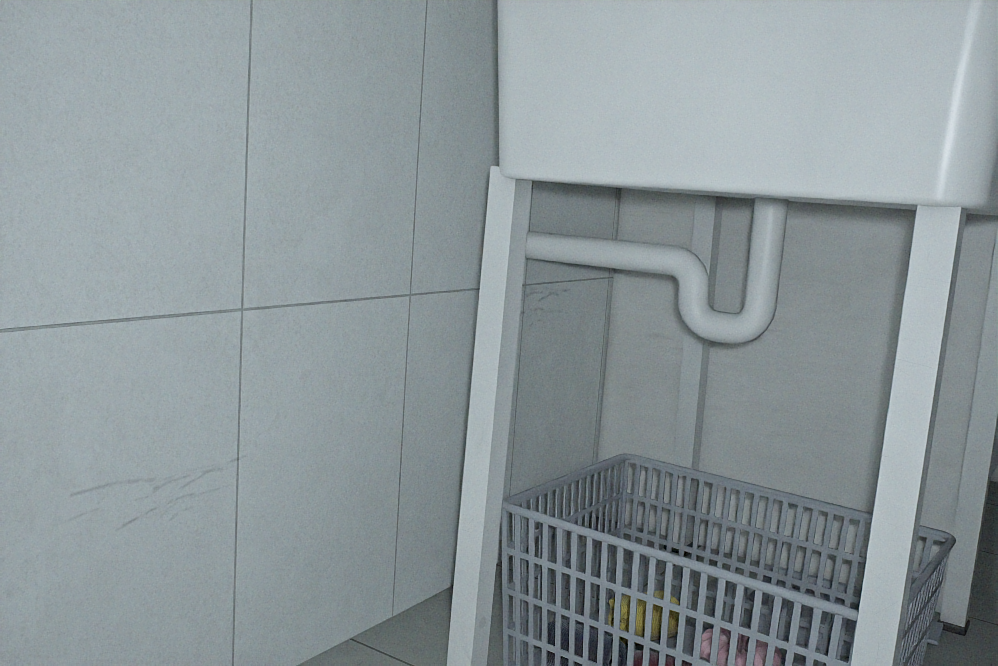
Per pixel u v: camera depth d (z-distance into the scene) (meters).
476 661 0.965
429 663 1.049
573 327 1.430
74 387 0.754
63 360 0.743
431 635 1.114
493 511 0.951
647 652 0.922
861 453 1.315
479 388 0.933
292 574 0.996
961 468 1.243
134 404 0.804
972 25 0.650
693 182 0.781
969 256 1.216
